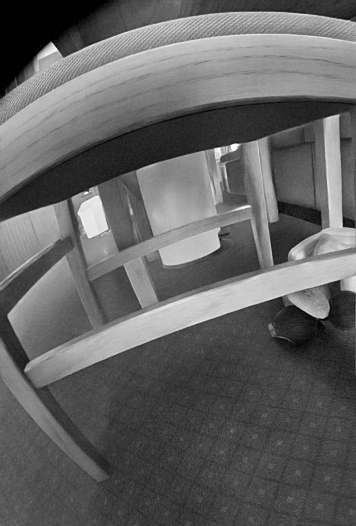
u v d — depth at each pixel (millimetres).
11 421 321
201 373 426
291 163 961
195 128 177
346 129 575
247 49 100
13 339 137
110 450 304
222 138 292
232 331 512
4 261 1185
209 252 862
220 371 427
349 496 263
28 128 55
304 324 411
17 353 141
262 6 213
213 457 306
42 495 219
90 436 320
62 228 294
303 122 260
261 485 278
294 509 254
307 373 413
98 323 433
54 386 412
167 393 394
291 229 1046
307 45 110
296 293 402
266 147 938
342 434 326
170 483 275
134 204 787
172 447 316
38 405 167
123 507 240
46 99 51
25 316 809
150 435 330
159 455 305
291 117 216
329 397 374
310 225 1075
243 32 89
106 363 463
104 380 423
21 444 282
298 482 280
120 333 191
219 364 441
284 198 1155
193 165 660
